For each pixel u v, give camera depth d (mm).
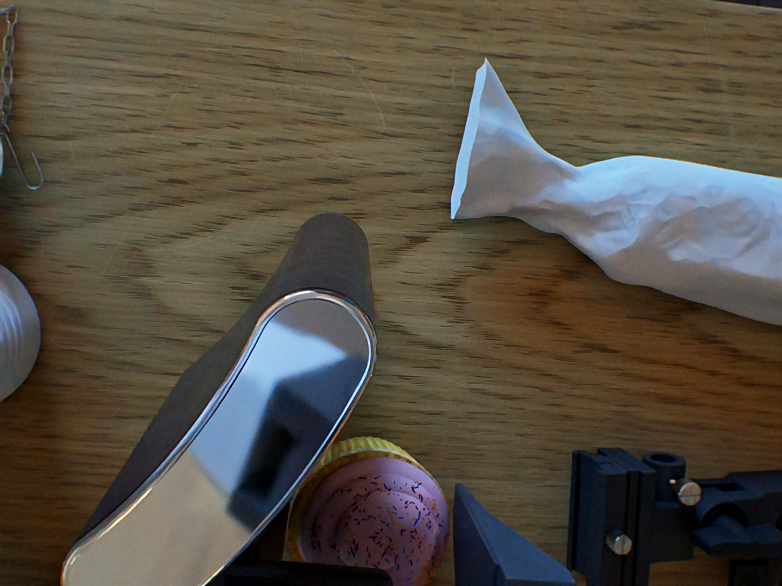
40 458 303
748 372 334
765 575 331
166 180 294
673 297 325
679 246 299
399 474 281
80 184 291
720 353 331
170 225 297
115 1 283
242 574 209
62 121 287
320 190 301
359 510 266
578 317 321
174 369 305
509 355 320
